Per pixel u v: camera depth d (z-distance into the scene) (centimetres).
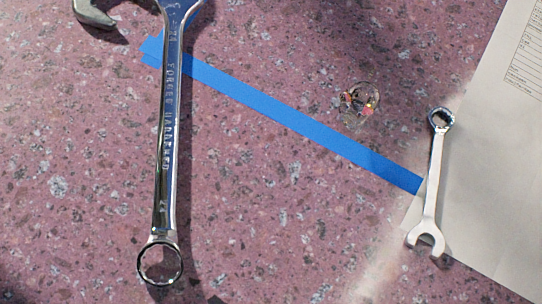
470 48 58.6
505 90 57.2
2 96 56.8
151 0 59.0
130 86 57.1
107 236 53.0
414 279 51.9
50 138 55.5
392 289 51.7
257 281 51.9
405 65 57.9
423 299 51.4
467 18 59.6
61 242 52.8
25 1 59.8
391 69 57.8
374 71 57.7
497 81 57.5
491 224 53.3
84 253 52.5
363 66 57.8
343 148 55.3
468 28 59.3
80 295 51.5
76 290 51.6
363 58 58.1
